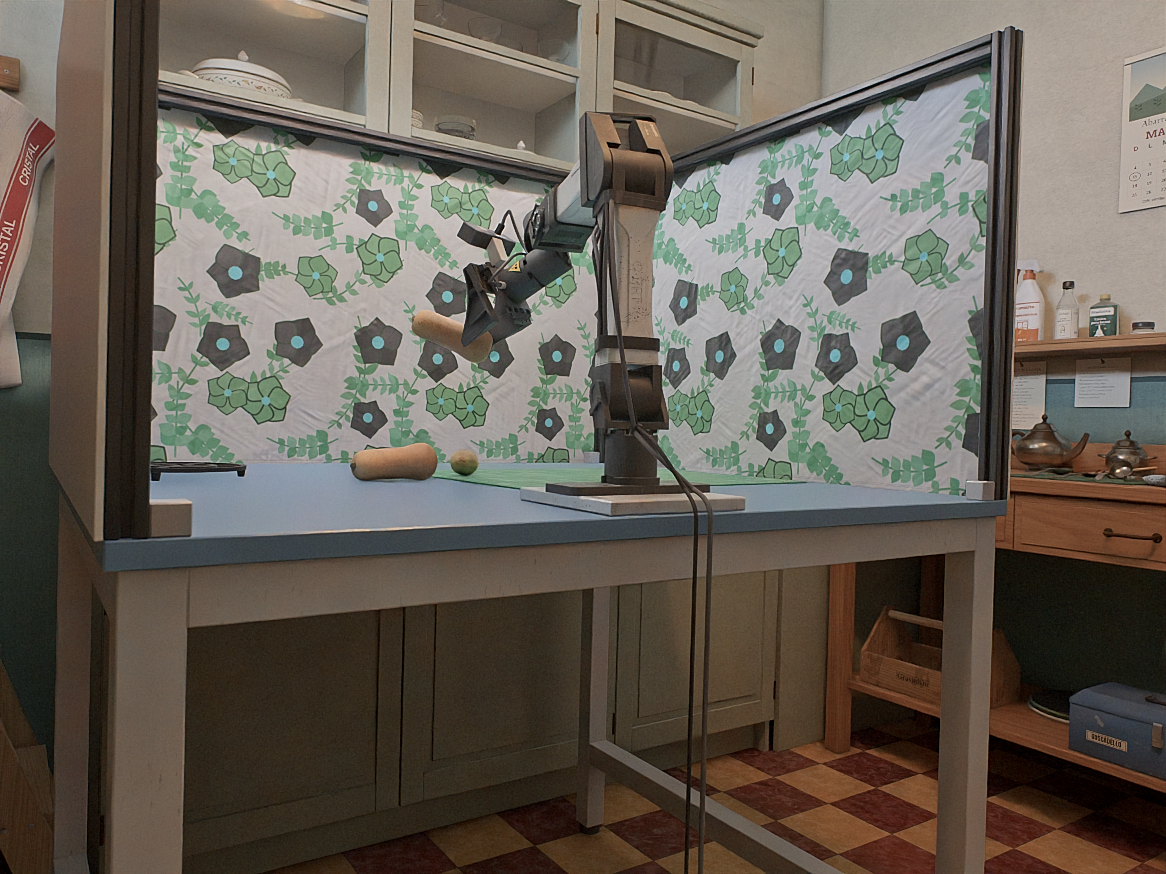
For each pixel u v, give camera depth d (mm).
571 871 1896
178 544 652
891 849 2035
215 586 677
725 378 1765
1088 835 2135
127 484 638
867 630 2849
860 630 2829
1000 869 1955
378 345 1807
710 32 2642
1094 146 2538
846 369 1508
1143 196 2418
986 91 1297
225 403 1644
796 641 2663
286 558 696
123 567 632
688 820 884
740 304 1732
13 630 1970
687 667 2423
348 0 2016
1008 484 1260
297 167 1707
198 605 670
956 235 1335
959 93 1335
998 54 1252
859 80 3250
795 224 1612
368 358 1796
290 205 1701
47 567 2004
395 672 1941
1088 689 2098
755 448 1690
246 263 1659
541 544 828
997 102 1253
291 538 698
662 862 1946
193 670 1711
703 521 939
